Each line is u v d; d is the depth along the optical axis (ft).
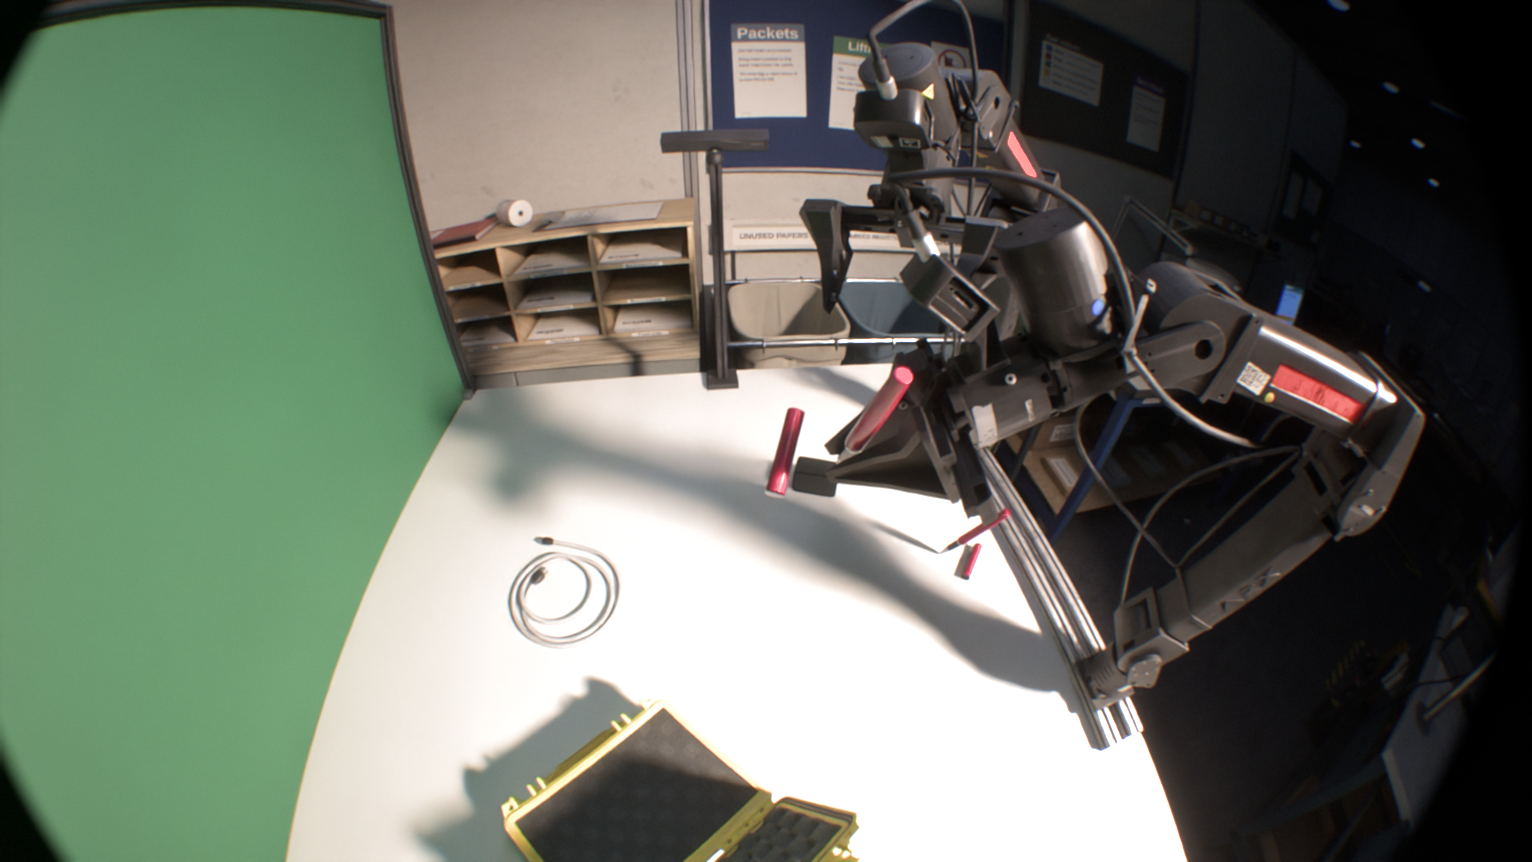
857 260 5.003
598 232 3.514
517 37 3.240
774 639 1.691
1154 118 3.565
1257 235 3.949
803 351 3.900
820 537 2.085
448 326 2.758
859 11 3.251
